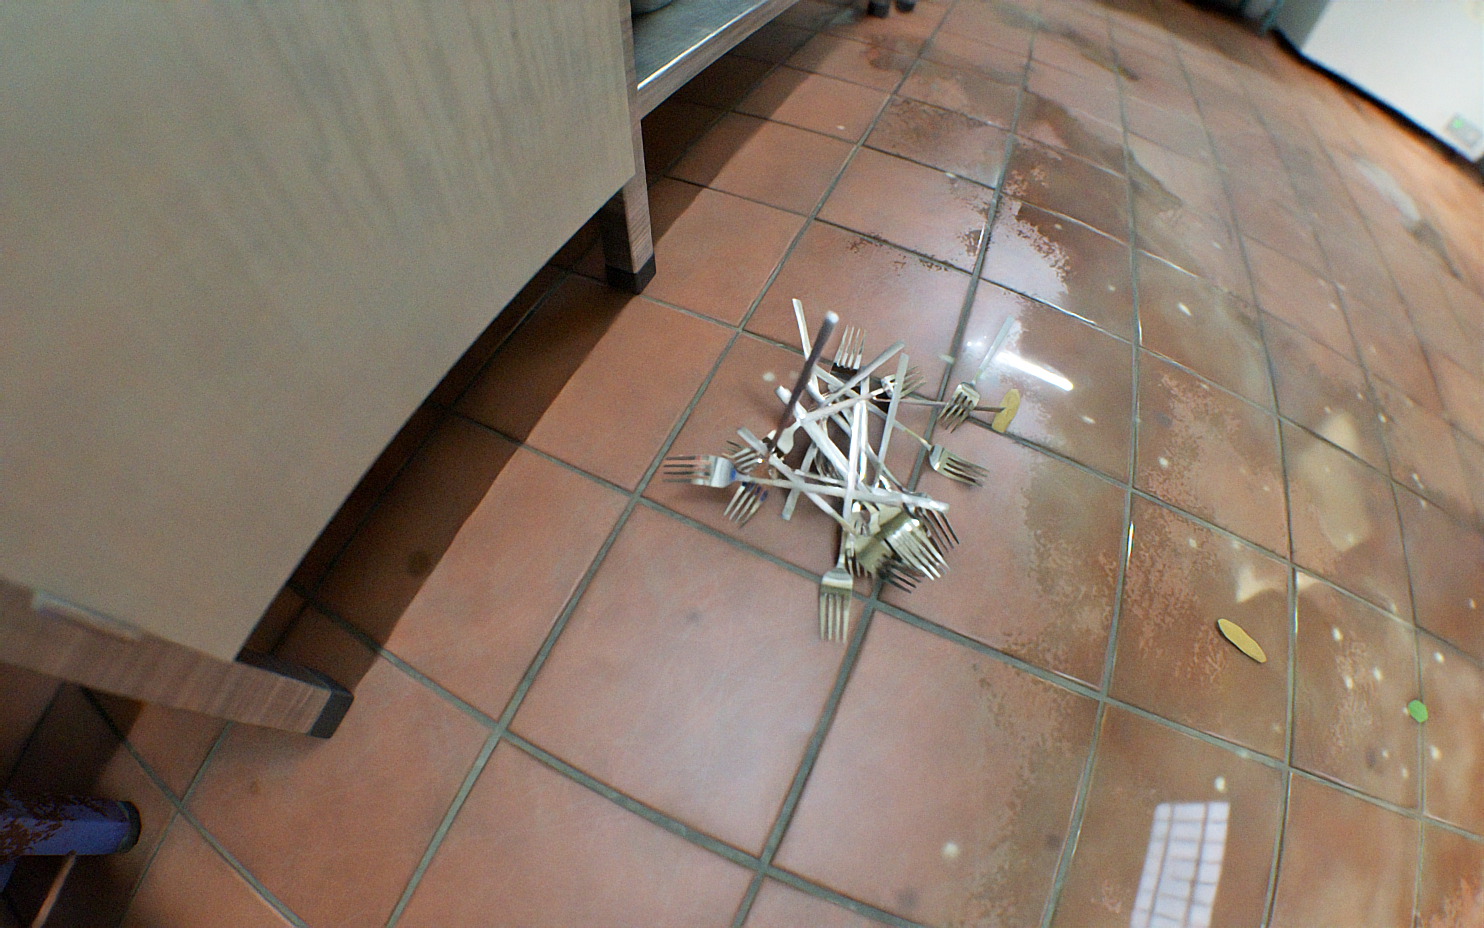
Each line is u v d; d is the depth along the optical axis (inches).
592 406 19.35
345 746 13.55
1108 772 13.74
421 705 14.30
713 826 13.24
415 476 17.79
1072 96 34.46
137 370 6.01
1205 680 14.98
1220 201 29.10
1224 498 18.27
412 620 15.45
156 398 6.43
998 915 11.99
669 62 16.76
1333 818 12.40
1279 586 16.52
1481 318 27.22
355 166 8.16
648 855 12.79
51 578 5.43
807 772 14.01
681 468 18.28
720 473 16.58
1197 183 29.88
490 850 12.61
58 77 3.64
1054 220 25.97
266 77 6.02
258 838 12.01
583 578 16.40
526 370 20.06
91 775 11.97
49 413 4.96
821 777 13.84
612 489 17.92
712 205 25.02
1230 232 27.24
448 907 11.80
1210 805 13.07
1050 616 16.04
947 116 30.75
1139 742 14.12
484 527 17.00
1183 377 21.15
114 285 5.30
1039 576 16.67
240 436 8.08
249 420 8.16
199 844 11.61
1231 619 15.96
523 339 20.79
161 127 5.04
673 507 17.61
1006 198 26.60
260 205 6.89
